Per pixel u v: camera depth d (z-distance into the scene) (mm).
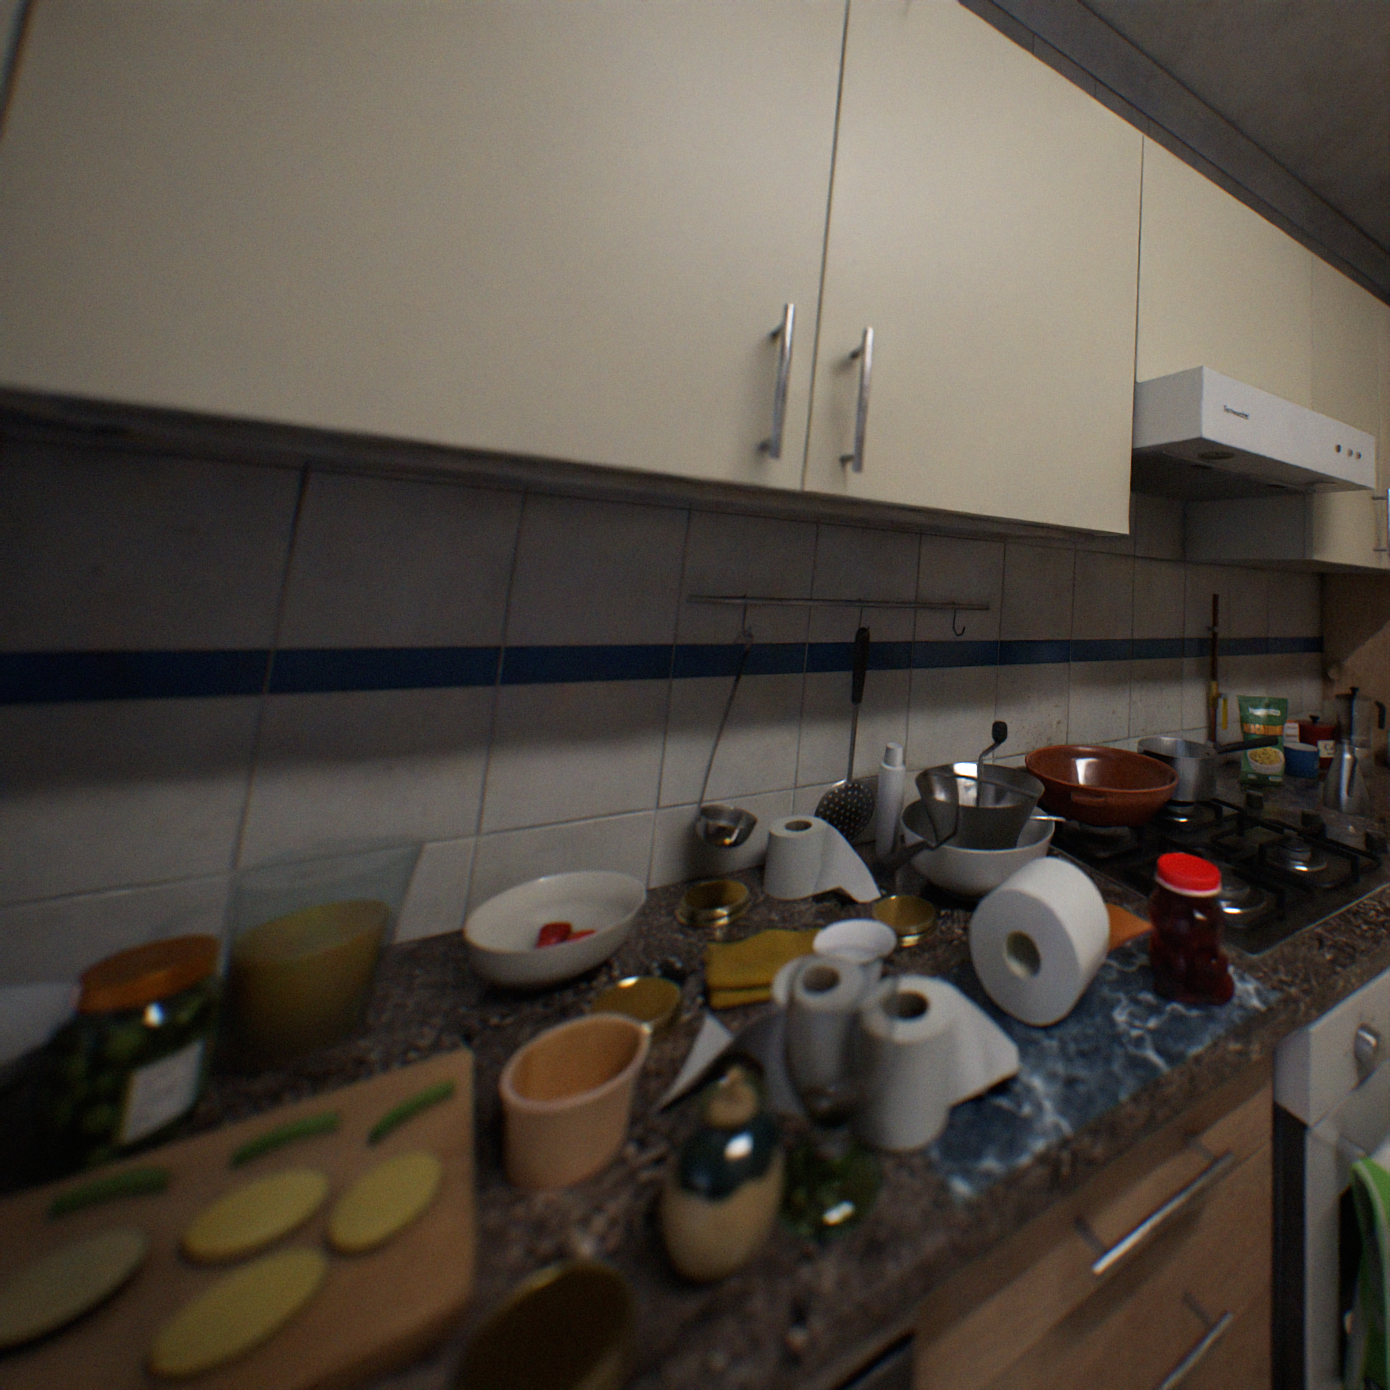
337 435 512
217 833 660
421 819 754
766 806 991
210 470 671
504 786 801
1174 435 980
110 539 629
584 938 653
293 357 477
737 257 678
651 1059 583
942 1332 478
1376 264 2422
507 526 818
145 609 640
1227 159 1862
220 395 455
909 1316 452
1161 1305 619
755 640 995
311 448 515
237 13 470
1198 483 1305
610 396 600
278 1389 326
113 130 432
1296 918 897
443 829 765
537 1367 344
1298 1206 729
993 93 906
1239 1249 696
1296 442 1106
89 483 624
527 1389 335
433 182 532
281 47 483
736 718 972
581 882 785
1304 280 1426
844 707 1077
